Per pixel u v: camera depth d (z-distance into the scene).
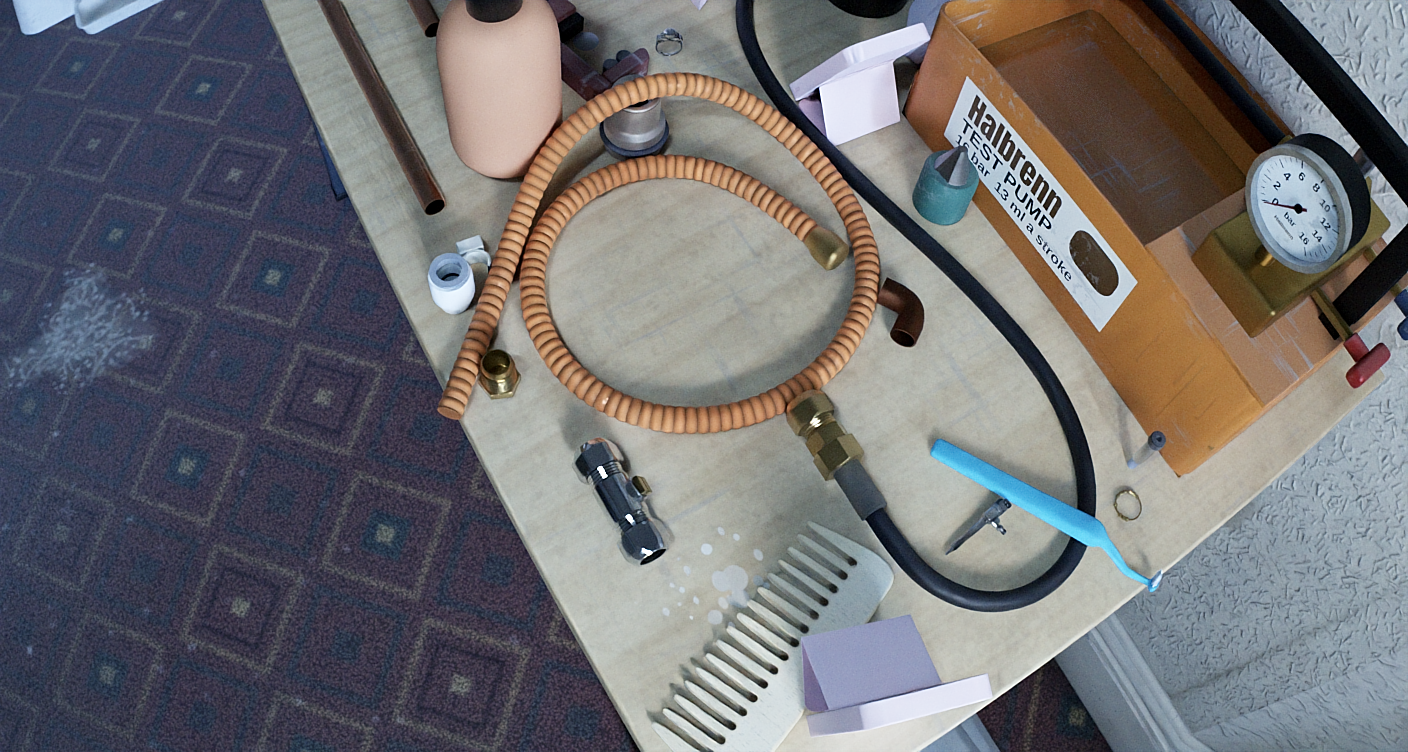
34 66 1.769
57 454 1.430
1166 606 1.148
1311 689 0.945
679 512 0.610
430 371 1.538
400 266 0.668
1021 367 0.668
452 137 0.669
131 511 1.404
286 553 1.401
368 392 1.517
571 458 0.619
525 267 0.655
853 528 0.613
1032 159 0.636
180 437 1.461
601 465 0.593
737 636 0.573
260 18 1.835
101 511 1.399
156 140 1.696
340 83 0.733
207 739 1.276
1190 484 0.639
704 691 0.558
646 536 0.577
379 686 1.334
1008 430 0.647
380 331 1.561
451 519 1.443
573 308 0.663
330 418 1.494
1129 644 1.240
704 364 0.652
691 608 0.586
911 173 0.729
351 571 1.399
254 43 1.806
